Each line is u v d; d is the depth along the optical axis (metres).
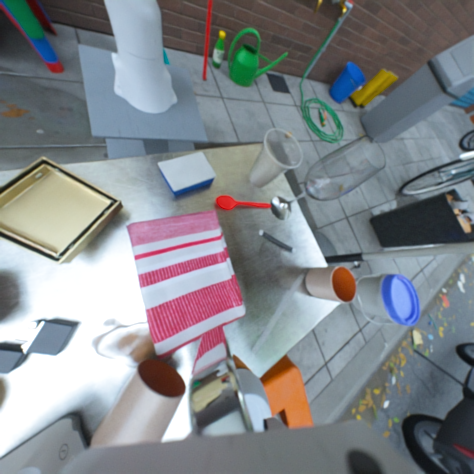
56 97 0.792
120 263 0.273
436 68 1.407
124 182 0.307
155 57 0.419
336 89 1.778
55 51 0.844
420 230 1.225
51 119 0.761
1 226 0.202
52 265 0.242
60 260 0.205
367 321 1.196
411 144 2.444
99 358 0.236
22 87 0.749
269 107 1.392
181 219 0.312
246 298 0.340
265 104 1.382
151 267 0.277
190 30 1.093
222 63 1.308
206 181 0.354
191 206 0.345
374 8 1.340
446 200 1.070
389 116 1.734
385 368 1.295
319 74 1.764
